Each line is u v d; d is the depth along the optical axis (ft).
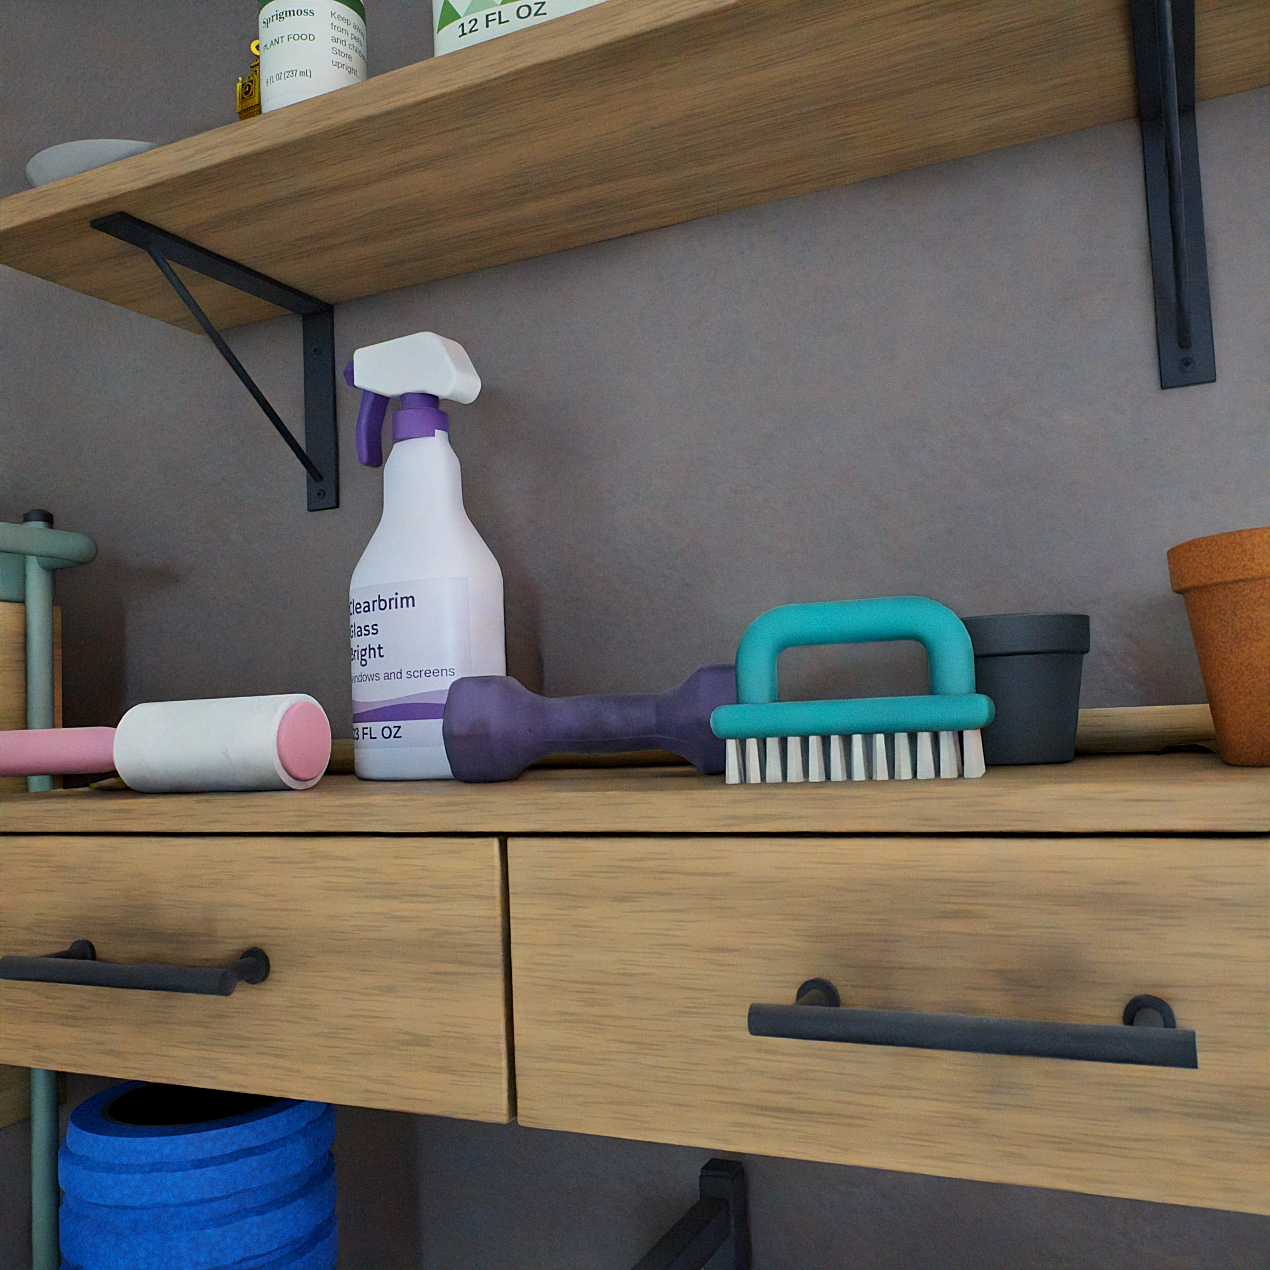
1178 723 1.838
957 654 1.542
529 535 2.462
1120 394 1.991
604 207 2.248
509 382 2.498
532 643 2.448
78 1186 1.946
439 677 2.095
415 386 2.205
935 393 2.121
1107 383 2.000
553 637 2.428
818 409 2.211
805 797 1.429
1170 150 1.700
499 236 2.360
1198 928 1.248
